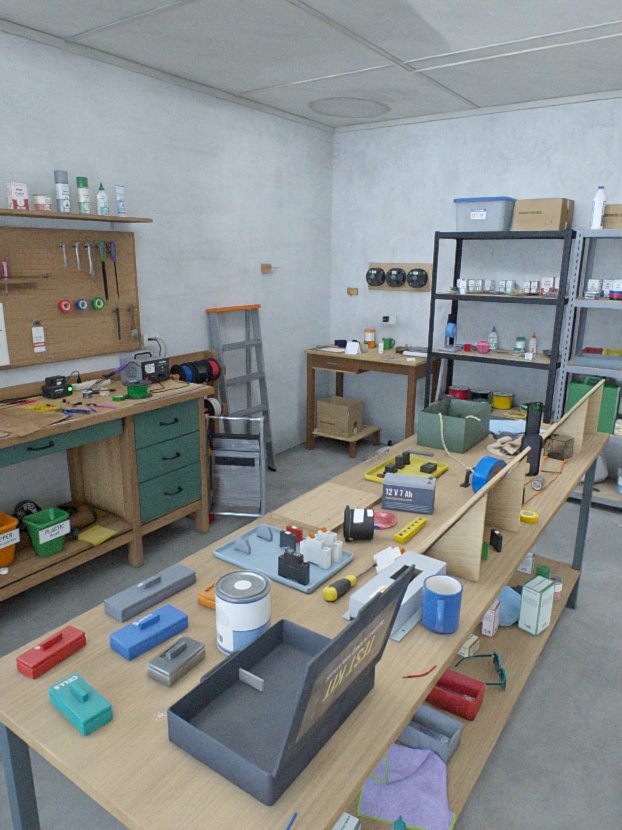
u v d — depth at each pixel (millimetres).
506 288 4195
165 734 941
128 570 3071
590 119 3776
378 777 1609
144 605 1265
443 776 1622
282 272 4576
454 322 4574
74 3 2459
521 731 2048
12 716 975
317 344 5132
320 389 5285
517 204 3861
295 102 4028
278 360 4712
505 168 4131
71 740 928
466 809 1757
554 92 3724
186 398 3125
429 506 1744
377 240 4807
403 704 1009
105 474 3161
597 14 2523
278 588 1357
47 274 2987
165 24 2678
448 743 1658
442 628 1159
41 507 3193
